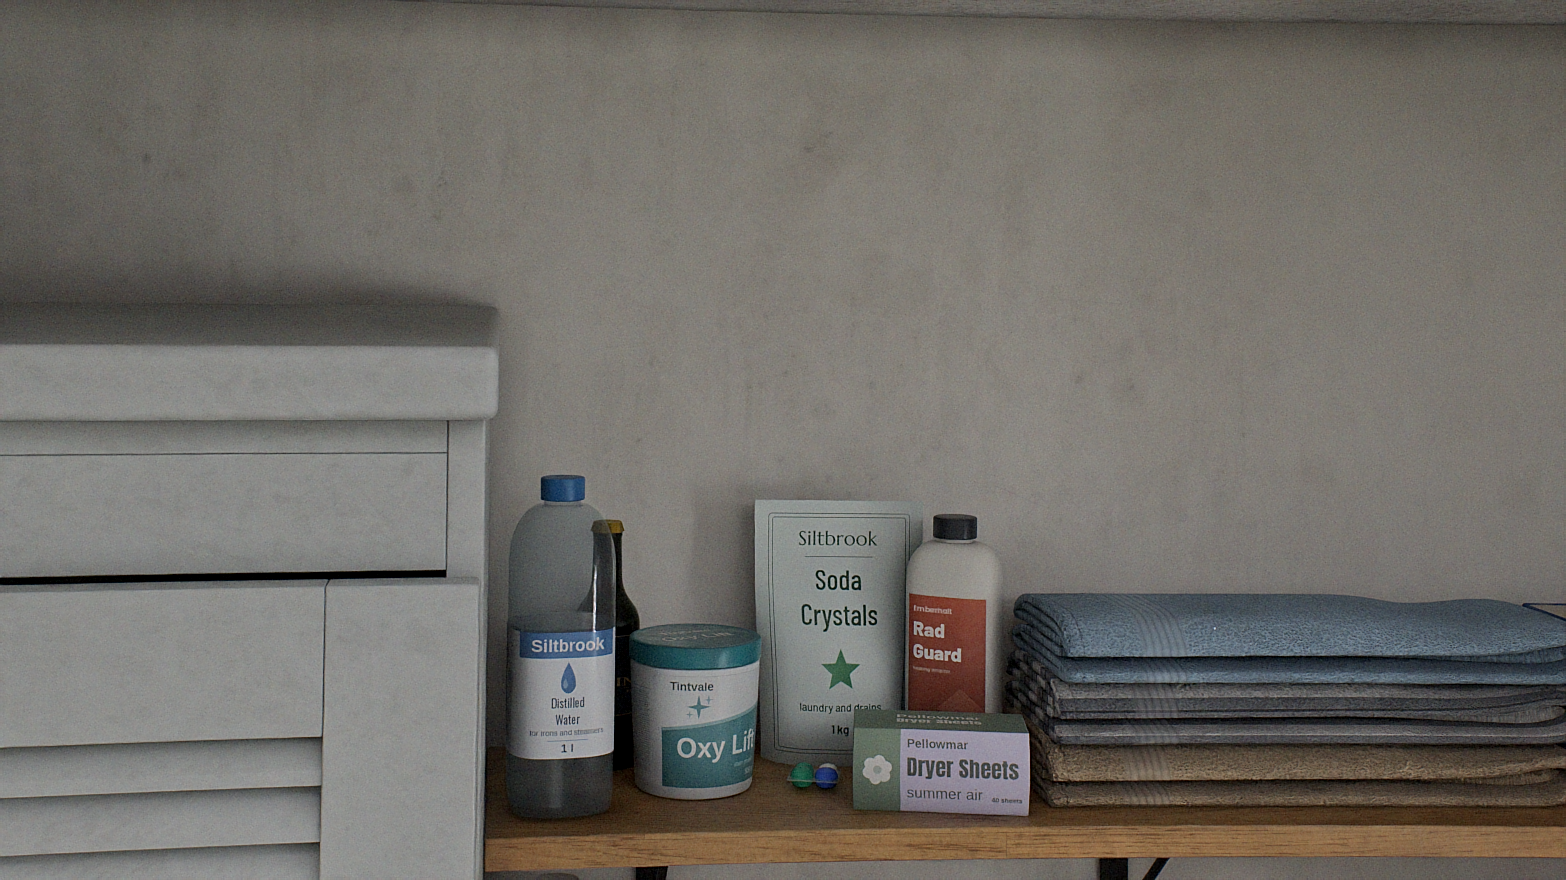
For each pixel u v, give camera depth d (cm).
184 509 92.3
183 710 90.3
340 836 91.3
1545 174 174.8
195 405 89.3
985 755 146.9
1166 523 172.0
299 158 162.5
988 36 168.7
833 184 167.6
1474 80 173.8
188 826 91.0
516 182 164.6
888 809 147.6
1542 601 176.1
